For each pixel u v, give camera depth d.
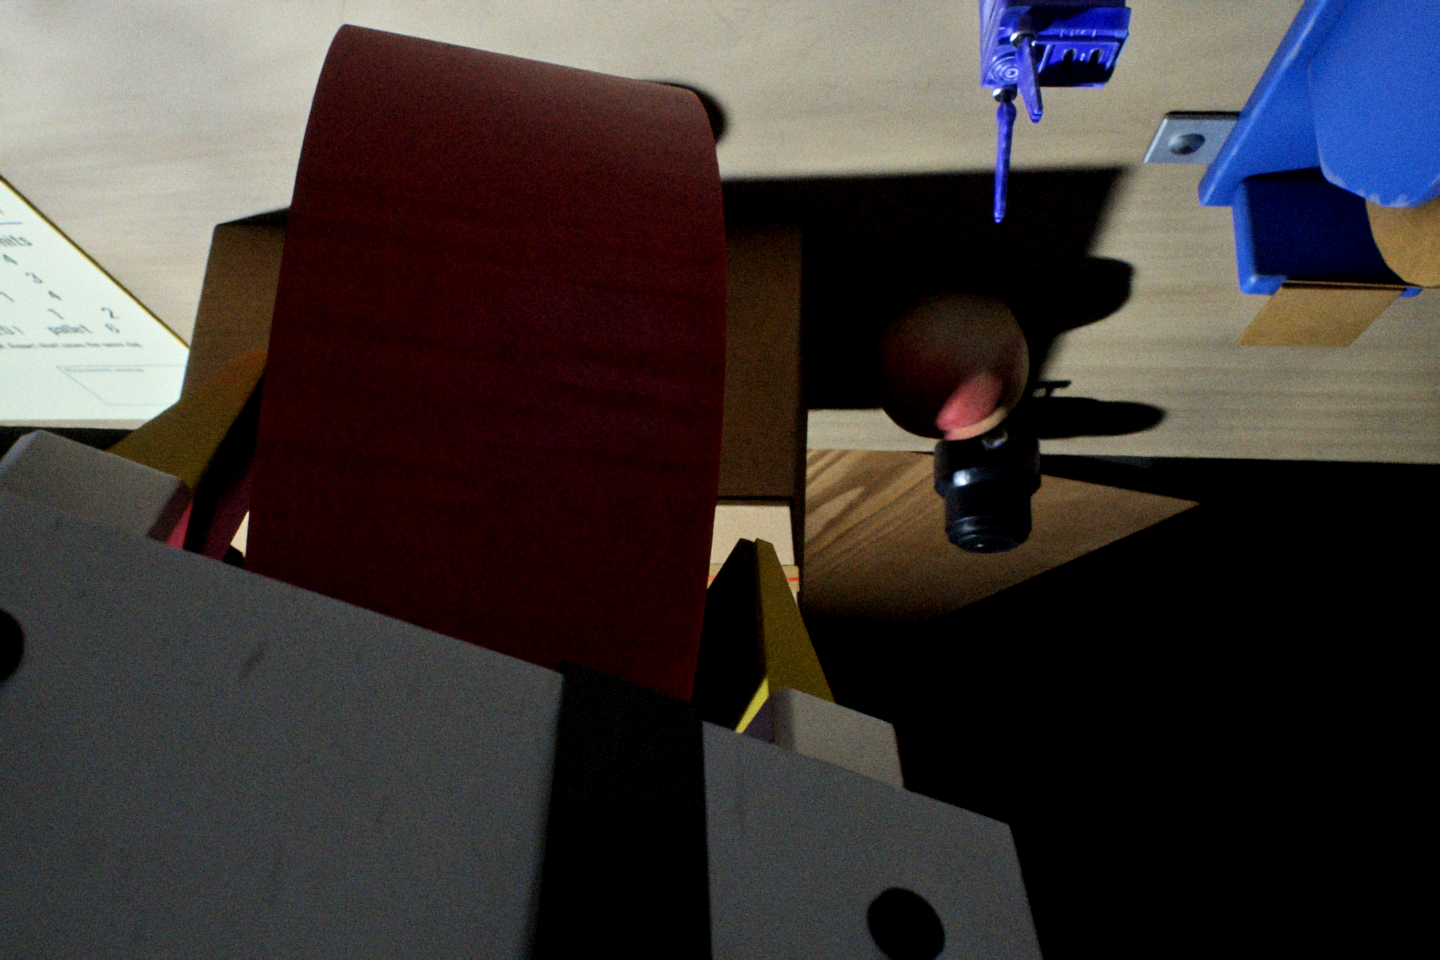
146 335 0.720
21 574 0.082
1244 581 2.230
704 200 0.140
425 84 0.142
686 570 0.127
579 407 0.126
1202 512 2.528
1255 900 2.280
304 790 0.078
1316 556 2.135
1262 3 0.423
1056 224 0.559
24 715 0.074
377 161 0.131
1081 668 2.442
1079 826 2.345
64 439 0.104
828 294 0.630
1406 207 0.367
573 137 0.142
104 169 0.562
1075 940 2.280
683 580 0.127
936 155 0.515
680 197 0.139
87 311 0.695
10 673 0.076
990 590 1.399
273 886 0.073
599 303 0.129
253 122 0.522
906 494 1.115
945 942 0.093
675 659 0.129
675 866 0.084
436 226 0.128
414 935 0.074
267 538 0.118
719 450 0.129
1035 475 0.731
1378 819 2.309
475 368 0.124
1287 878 2.288
